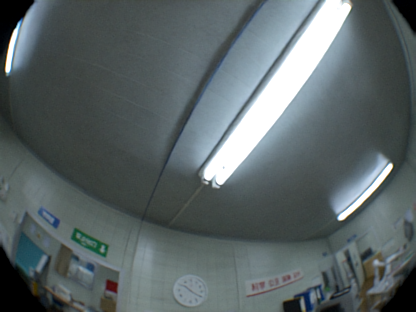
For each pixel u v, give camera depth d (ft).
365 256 7.505
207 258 3.611
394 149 2.649
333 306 1.601
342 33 1.071
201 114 1.945
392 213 3.321
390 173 3.828
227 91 1.769
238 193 2.986
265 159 2.460
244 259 4.106
